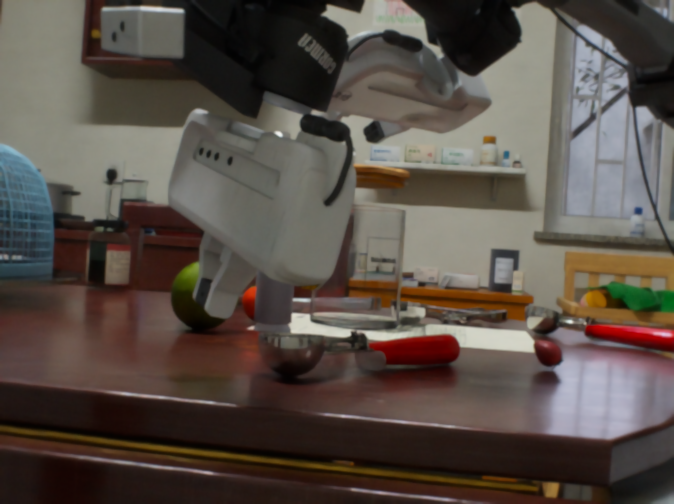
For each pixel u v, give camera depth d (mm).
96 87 3060
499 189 2824
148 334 772
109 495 444
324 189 417
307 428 460
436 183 2859
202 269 513
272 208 431
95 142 3062
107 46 461
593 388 614
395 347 644
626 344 946
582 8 740
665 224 2837
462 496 422
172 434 473
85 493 446
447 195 2853
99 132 3059
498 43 652
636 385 643
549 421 476
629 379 675
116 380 517
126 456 455
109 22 453
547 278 2800
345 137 415
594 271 2625
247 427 465
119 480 443
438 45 711
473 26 643
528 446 440
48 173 3094
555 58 2888
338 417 458
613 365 765
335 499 424
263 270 424
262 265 426
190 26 487
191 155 553
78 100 3072
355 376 601
